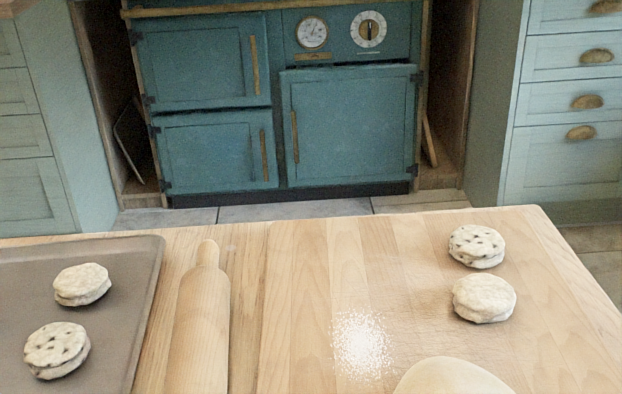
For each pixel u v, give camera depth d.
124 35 2.538
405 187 2.365
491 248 0.650
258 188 2.254
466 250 0.650
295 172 2.225
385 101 2.090
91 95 2.128
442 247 0.696
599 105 1.793
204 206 2.373
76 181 1.949
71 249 0.757
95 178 2.132
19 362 0.596
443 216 0.755
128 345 0.610
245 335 0.616
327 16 1.980
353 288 0.639
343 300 0.622
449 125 2.443
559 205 2.077
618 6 1.644
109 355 0.598
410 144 2.184
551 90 1.788
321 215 2.281
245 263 0.726
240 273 0.709
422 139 2.480
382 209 2.296
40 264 0.745
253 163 2.199
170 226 2.267
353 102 2.087
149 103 2.060
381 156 2.200
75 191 1.935
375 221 0.753
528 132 1.856
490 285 0.592
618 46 1.734
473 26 2.055
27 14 1.664
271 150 2.174
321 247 0.709
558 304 0.600
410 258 0.681
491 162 2.014
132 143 2.440
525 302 0.605
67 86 1.924
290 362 0.549
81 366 0.587
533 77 1.764
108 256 0.752
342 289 0.638
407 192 2.377
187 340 0.535
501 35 1.840
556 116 1.832
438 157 2.482
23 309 0.669
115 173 2.292
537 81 1.771
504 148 1.881
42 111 1.757
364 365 0.541
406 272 0.658
